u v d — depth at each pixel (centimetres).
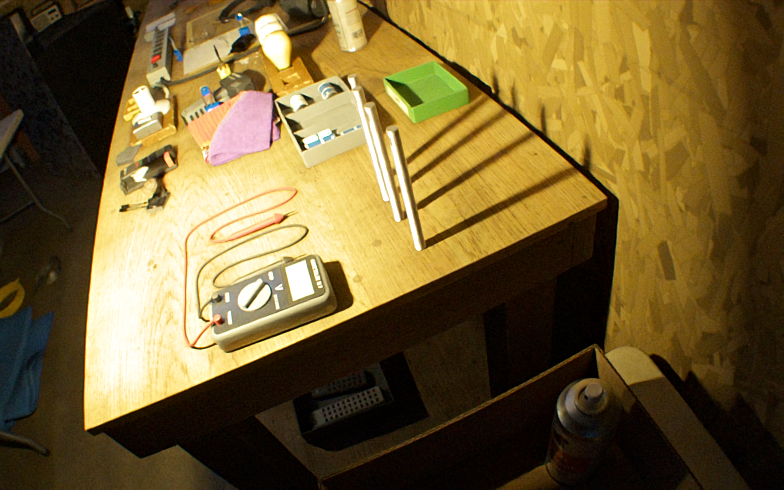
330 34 113.0
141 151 94.0
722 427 52.5
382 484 52.1
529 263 61.4
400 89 85.6
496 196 62.8
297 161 77.3
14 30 199.6
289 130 78.7
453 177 66.9
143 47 151.8
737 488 44.6
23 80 231.6
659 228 53.7
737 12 30.3
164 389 52.4
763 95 31.6
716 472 46.8
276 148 81.4
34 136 276.7
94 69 252.5
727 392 49.8
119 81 271.6
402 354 126.3
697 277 49.7
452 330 128.1
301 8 119.7
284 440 115.5
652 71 43.7
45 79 223.7
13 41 207.2
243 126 82.3
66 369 178.5
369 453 109.4
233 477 74.6
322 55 104.7
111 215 80.1
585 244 63.8
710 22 33.5
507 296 64.0
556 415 43.0
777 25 27.2
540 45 61.4
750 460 47.8
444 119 77.0
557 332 98.8
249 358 53.3
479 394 114.2
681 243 50.5
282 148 81.0
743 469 49.6
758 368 43.2
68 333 193.1
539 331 79.5
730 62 33.5
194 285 63.1
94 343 59.6
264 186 74.7
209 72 114.0
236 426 67.7
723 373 49.7
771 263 37.5
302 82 90.2
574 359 49.8
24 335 192.4
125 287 65.9
